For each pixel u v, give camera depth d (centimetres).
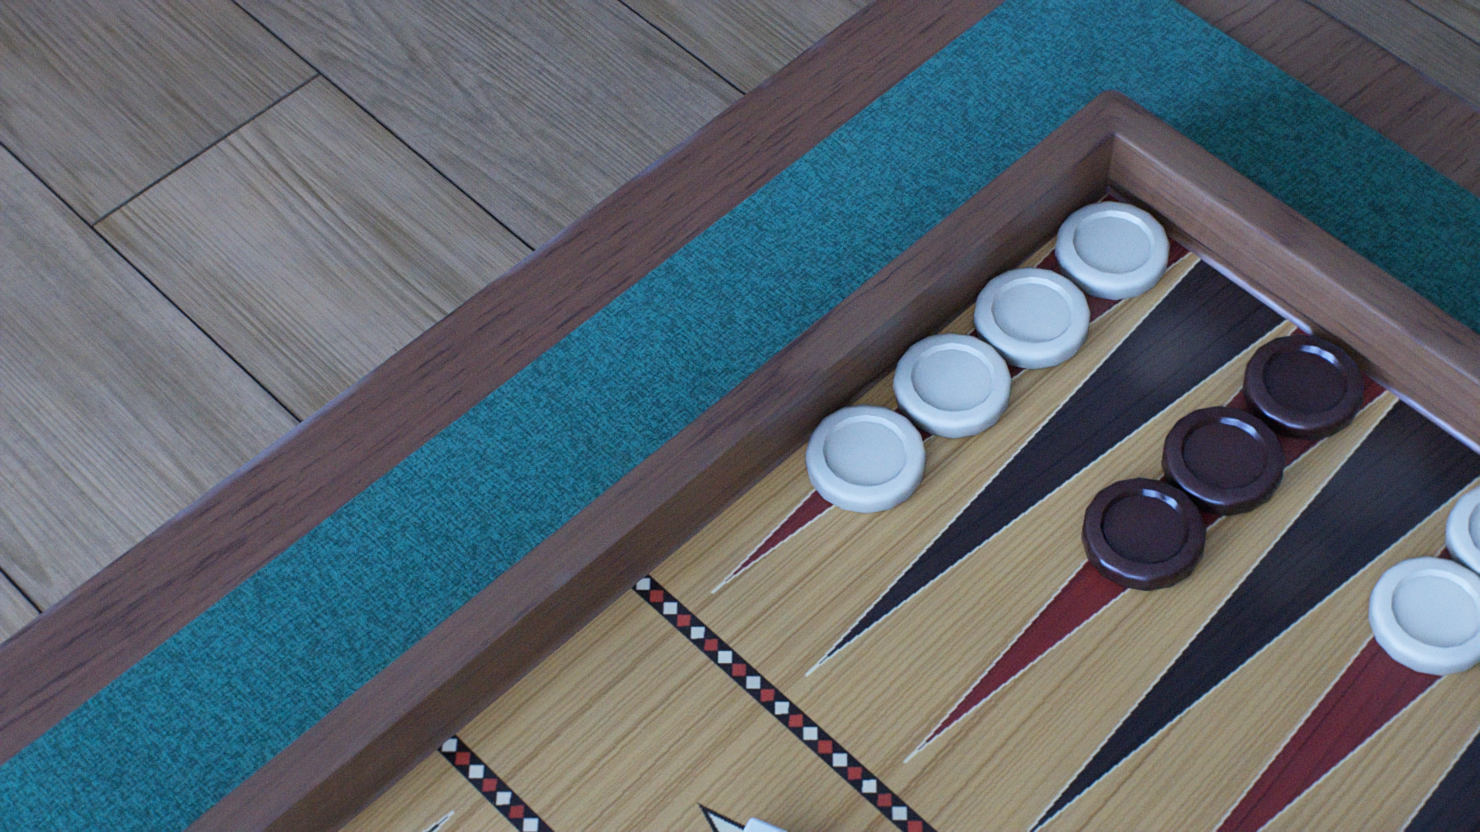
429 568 57.1
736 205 63.6
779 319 61.2
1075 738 53.2
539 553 53.7
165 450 147.1
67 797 53.8
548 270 62.4
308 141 161.4
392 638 56.0
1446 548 55.8
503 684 54.1
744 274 62.0
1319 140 64.3
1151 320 59.8
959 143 64.5
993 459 57.5
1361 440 57.6
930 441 57.8
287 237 156.7
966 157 64.2
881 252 62.4
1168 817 52.0
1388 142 64.2
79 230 157.3
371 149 160.9
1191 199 60.0
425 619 56.3
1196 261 60.9
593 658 54.6
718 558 56.0
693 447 55.3
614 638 54.9
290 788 50.5
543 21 167.5
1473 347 56.5
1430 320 57.0
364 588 56.8
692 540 56.3
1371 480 57.0
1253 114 64.9
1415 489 56.8
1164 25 66.8
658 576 55.8
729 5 168.0
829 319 57.4
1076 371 59.0
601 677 54.3
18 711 55.2
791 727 53.5
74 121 162.9
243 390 149.6
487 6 168.4
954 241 58.7
